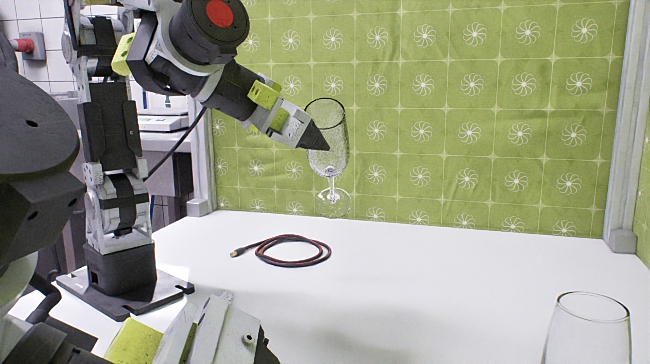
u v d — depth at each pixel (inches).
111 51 26.13
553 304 27.54
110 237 29.51
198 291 29.72
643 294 28.66
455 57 38.67
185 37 16.94
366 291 29.47
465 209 40.97
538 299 28.17
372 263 33.85
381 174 42.50
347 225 42.53
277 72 43.37
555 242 37.66
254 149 45.66
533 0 36.20
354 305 27.69
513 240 38.22
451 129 39.93
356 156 42.83
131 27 26.79
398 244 37.60
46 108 5.71
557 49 36.41
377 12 39.72
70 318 26.55
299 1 41.43
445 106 39.69
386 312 26.83
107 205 26.77
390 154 41.89
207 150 45.87
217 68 18.62
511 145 38.81
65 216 5.19
